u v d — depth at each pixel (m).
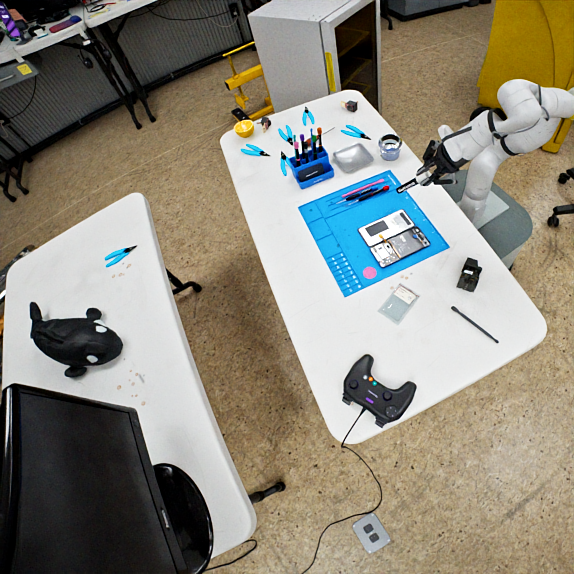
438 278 0.917
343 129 1.245
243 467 1.240
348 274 0.936
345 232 1.006
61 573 0.352
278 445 1.280
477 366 0.795
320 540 1.100
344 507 1.157
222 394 1.390
